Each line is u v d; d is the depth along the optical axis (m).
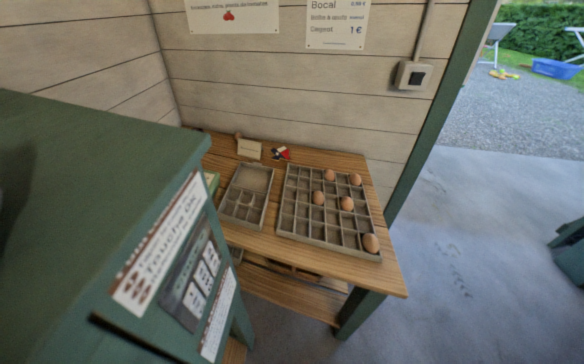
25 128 0.218
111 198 0.130
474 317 0.669
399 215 1.089
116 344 0.114
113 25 0.606
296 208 0.532
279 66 0.690
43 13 0.427
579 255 0.707
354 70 0.614
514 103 2.185
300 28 0.610
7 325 0.070
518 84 2.687
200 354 0.231
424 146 0.643
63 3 0.465
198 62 0.793
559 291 0.697
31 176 0.148
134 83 0.702
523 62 3.663
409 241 0.953
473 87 2.685
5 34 0.367
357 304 0.473
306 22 0.596
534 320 0.636
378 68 0.588
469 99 2.357
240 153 0.774
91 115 0.245
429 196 1.183
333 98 0.679
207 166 0.724
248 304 0.767
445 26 0.485
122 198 0.130
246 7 0.632
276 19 0.620
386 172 0.747
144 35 0.735
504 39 4.850
